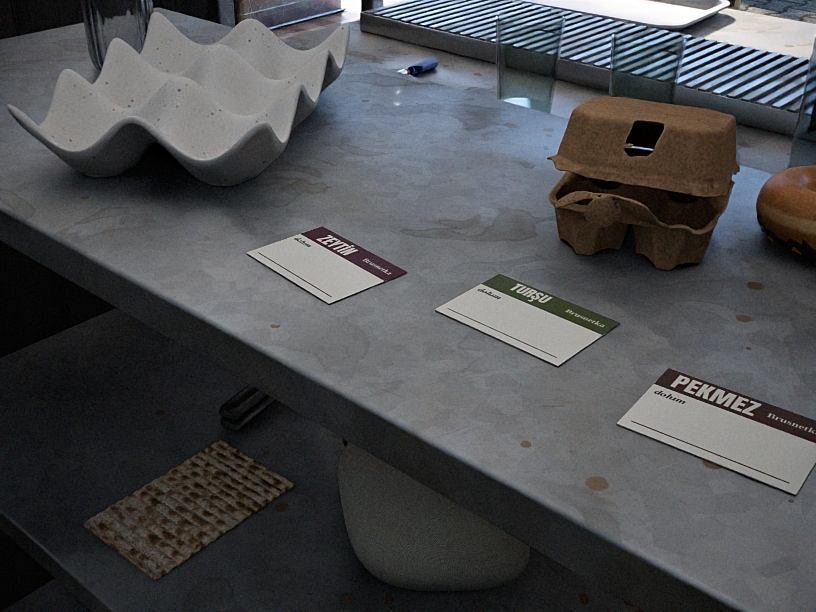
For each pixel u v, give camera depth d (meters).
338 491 0.975
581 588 0.867
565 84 1.200
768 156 0.999
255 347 0.531
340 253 0.623
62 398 1.106
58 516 0.940
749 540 0.405
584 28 1.321
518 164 0.759
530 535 0.438
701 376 0.509
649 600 0.403
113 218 0.667
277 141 0.686
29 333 1.318
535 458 0.449
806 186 0.642
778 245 0.642
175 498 0.961
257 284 0.589
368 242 0.639
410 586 0.838
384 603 0.850
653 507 0.422
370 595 0.857
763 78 1.135
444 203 0.694
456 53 1.305
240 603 0.848
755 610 0.372
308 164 0.754
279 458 1.018
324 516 0.943
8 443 1.035
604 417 0.477
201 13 1.352
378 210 0.682
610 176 0.588
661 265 0.608
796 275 0.606
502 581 0.832
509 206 0.691
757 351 0.530
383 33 1.377
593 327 0.548
